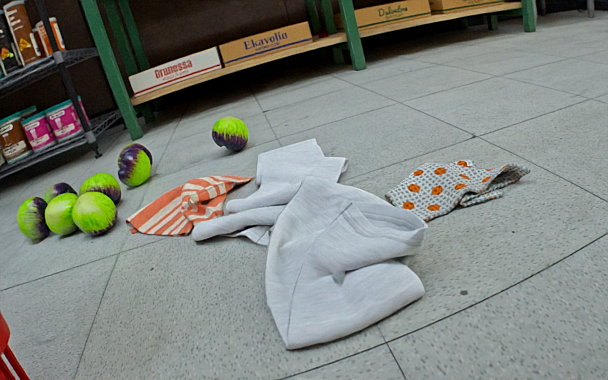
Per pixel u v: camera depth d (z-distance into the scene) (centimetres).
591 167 41.1
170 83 129.4
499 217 38.1
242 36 175.2
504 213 38.5
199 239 48.0
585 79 72.2
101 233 59.1
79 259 53.5
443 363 24.6
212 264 44.1
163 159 92.6
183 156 89.9
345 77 129.5
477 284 30.6
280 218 41.7
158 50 168.4
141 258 49.4
